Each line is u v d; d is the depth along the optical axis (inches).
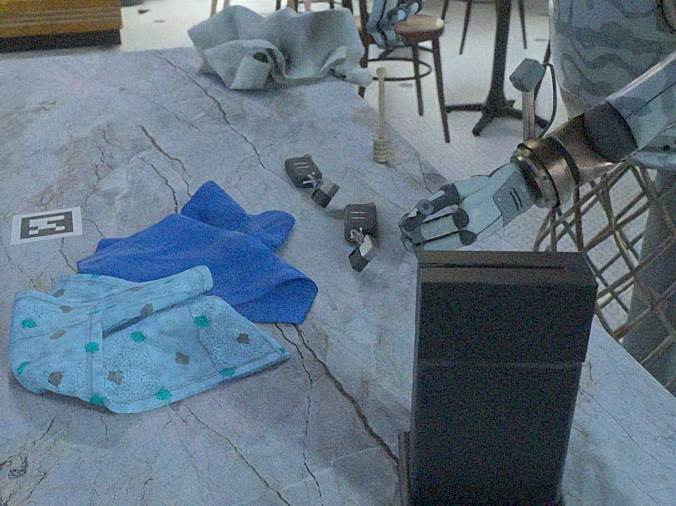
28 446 19.61
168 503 17.91
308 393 21.31
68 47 179.77
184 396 21.17
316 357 22.74
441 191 25.76
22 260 28.03
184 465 18.97
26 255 28.35
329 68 49.56
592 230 97.41
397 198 32.31
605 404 20.77
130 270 26.24
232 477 18.60
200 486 18.36
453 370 15.18
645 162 37.46
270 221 29.73
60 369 20.50
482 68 161.87
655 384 21.49
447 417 15.75
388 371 22.13
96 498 18.07
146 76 48.43
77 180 34.31
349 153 36.77
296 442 19.63
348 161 35.90
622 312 81.12
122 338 21.77
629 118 25.54
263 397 21.18
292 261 27.75
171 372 21.64
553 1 37.30
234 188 33.37
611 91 36.03
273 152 36.98
